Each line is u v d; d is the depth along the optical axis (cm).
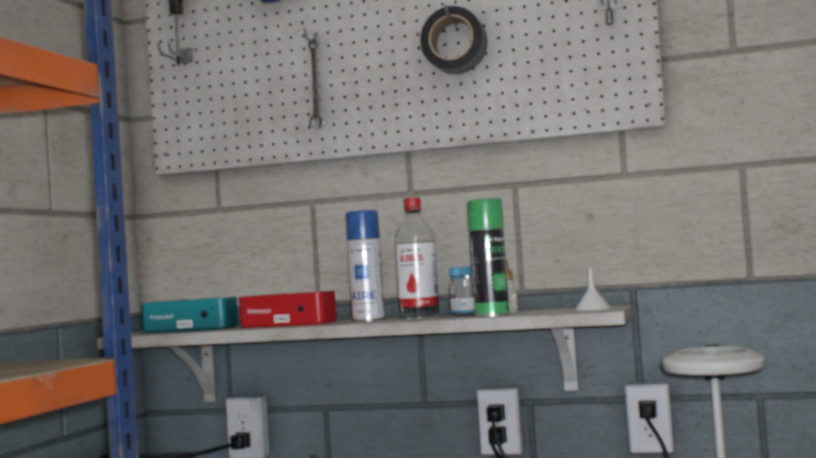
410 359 198.4
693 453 184.2
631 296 187.8
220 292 209.2
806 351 179.4
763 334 181.3
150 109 214.0
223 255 209.1
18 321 175.9
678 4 185.8
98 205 131.5
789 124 180.6
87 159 199.0
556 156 191.3
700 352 156.2
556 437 190.7
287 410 205.5
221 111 207.1
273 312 191.2
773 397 181.1
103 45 129.0
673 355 151.4
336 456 202.2
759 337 181.5
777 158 181.0
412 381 198.2
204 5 208.4
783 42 181.2
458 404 196.2
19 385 109.2
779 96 181.1
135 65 215.0
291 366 204.9
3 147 175.4
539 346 191.7
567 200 190.7
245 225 207.9
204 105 208.1
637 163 187.4
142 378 212.2
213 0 207.9
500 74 192.0
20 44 113.6
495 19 192.4
